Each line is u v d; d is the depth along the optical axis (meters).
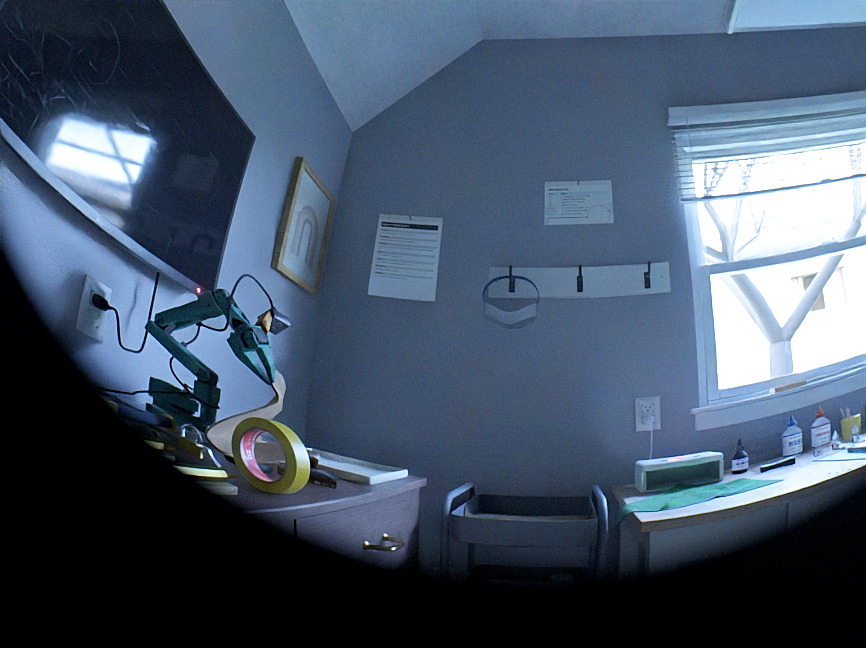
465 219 1.645
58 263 0.470
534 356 1.305
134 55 0.712
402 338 1.347
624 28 2.135
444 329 1.373
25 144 0.425
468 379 1.253
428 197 1.706
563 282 1.460
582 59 2.096
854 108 1.816
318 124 1.610
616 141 1.828
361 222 1.637
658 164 1.750
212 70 1.053
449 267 1.524
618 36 2.168
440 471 1.021
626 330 1.346
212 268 0.839
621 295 1.422
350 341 1.328
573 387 1.225
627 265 1.485
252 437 0.394
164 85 0.793
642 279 1.446
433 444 1.089
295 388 1.117
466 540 0.601
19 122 0.420
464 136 1.875
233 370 0.868
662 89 1.970
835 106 1.797
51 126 0.488
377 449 1.062
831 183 1.575
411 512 0.621
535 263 1.527
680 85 1.977
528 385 1.237
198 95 0.900
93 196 0.553
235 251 1.031
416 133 1.890
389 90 1.938
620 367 1.261
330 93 1.725
